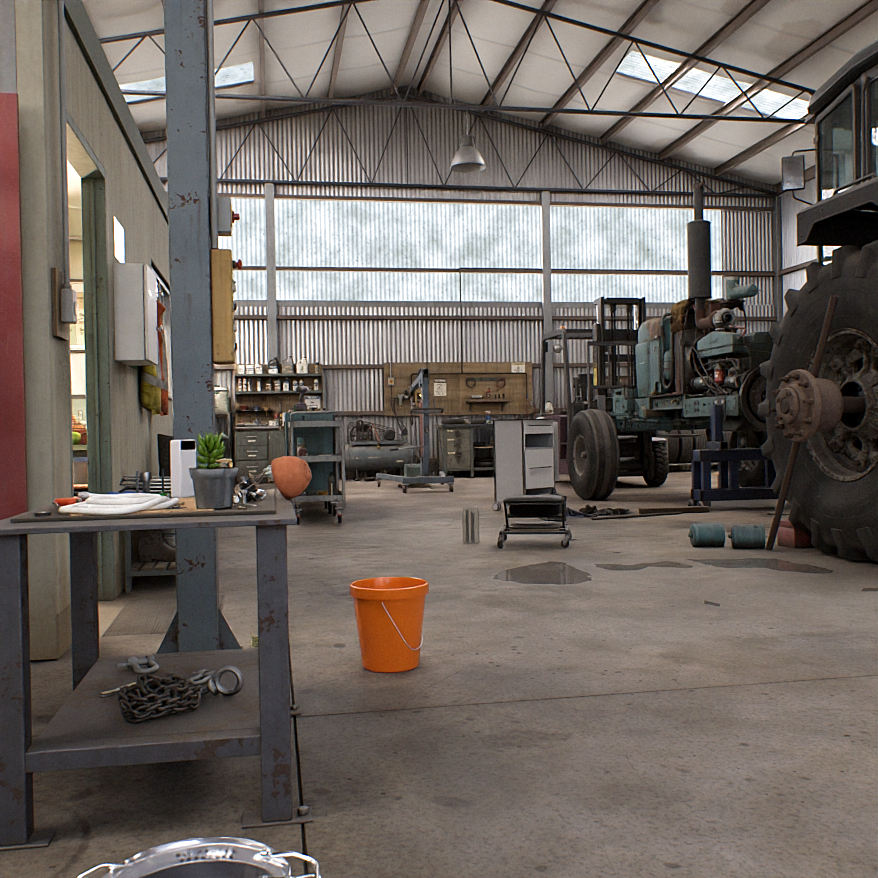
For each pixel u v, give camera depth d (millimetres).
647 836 1757
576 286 16178
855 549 5116
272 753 1838
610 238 16294
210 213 3069
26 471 3147
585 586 4542
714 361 8813
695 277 9149
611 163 16291
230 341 3079
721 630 3510
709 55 12578
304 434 8740
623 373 16350
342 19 11542
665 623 3654
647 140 15873
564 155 16123
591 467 9680
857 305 5004
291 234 15322
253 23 11922
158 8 10935
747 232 16739
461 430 15038
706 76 13328
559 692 2726
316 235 15382
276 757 1839
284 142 15288
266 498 2280
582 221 16191
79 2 3753
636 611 3902
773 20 11392
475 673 2957
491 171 15898
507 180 15961
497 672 2964
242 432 14434
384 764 2164
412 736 2358
